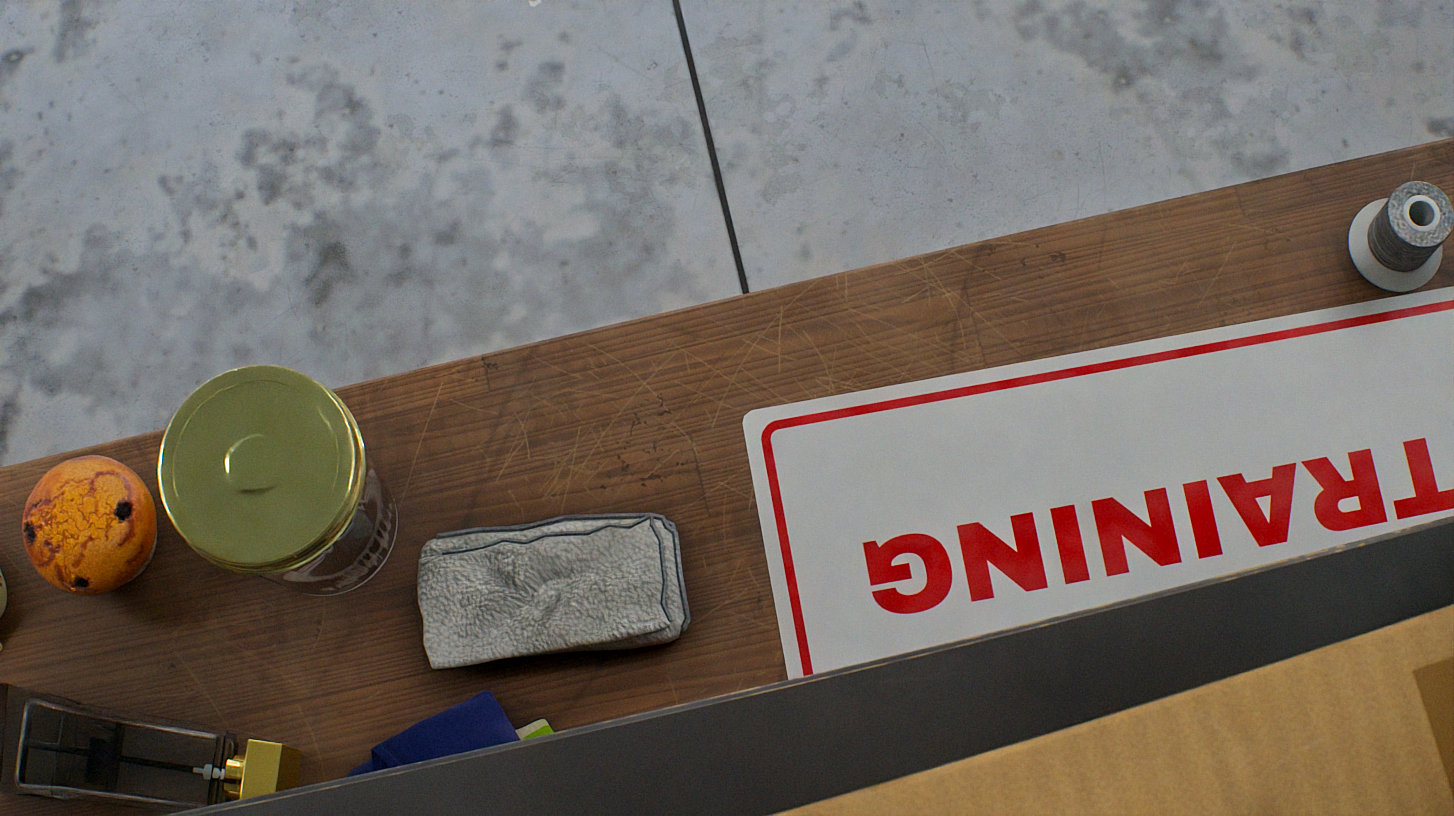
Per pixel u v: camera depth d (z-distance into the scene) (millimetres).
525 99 2105
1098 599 1029
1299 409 1051
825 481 1050
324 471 907
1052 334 1066
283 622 1042
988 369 1062
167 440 912
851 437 1056
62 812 1019
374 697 1030
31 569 1053
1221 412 1052
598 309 2044
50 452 2027
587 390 1068
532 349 1074
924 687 525
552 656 1032
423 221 2075
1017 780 371
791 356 1068
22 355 2055
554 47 2119
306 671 1035
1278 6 2104
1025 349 1065
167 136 2111
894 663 527
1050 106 2082
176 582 1049
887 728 522
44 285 2074
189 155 2104
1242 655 524
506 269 2058
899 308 1073
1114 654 525
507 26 2128
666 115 2095
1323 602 526
